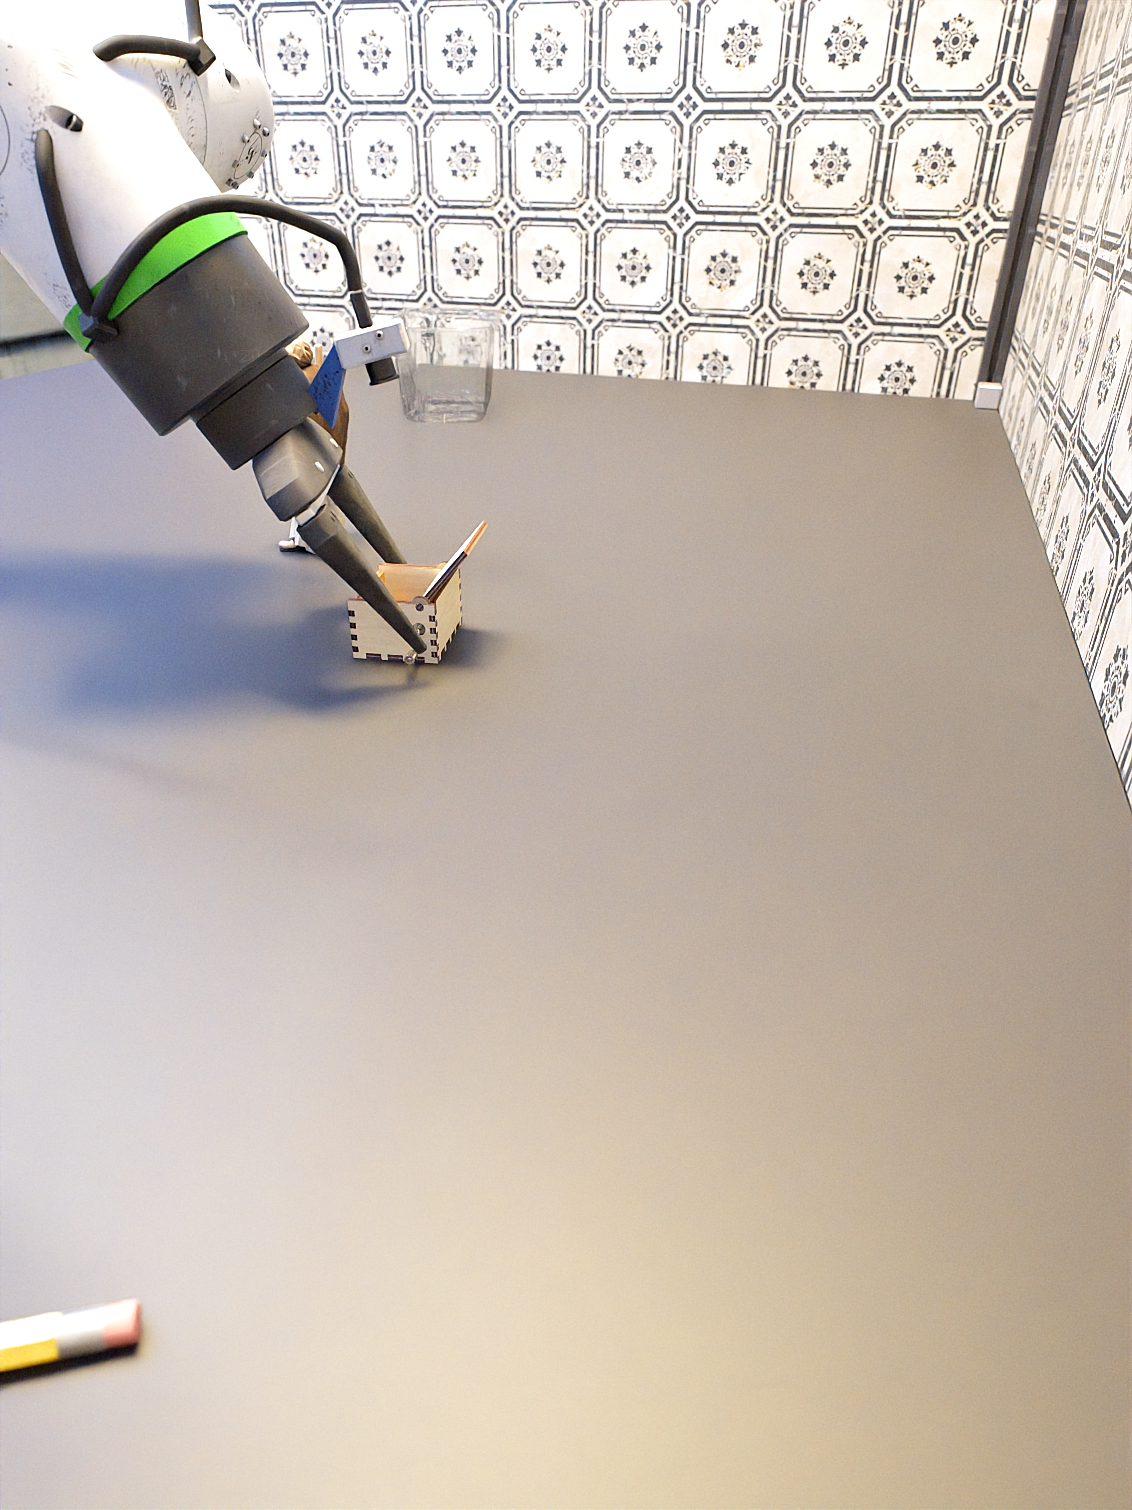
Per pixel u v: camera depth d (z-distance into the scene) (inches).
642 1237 10.62
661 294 53.15
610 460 39.45
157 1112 11.95
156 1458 8.74
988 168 46.25
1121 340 25.05
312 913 15.19
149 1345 9.58
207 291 18.41
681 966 14.26
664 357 54.67
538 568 28.57
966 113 45.50
